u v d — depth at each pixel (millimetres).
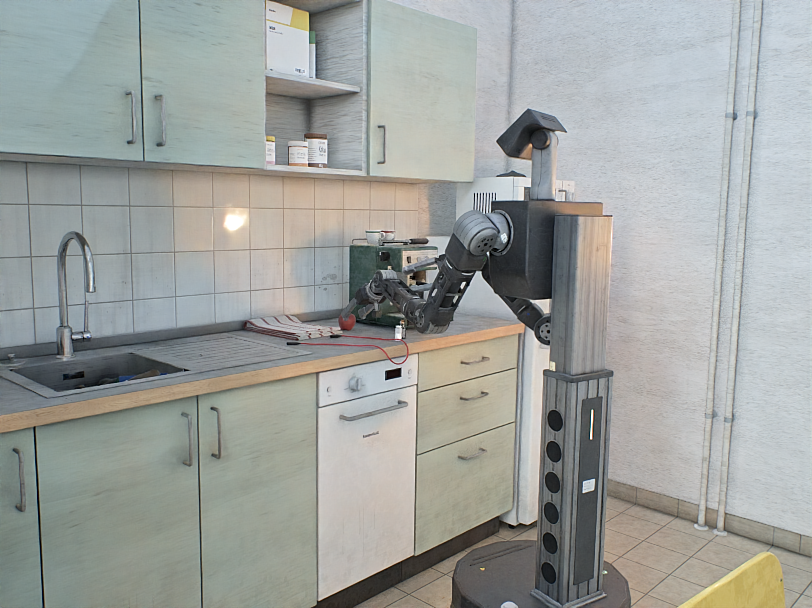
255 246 2648
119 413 1731
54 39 1779
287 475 2125
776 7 2825
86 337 2113
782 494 2955
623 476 3440
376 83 2569
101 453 1709
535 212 1934
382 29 2565
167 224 2389
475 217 1950
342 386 2244
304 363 2103
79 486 1678
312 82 2404
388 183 3111
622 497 3442
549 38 3522
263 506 2072
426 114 2772
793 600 2563
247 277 2636
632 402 3377
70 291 2182
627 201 3314
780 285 2896
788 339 2892
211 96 2104
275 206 2695
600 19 3332
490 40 3549
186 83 2043
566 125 3497
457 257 1982
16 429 1545
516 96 3679
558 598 2008
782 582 1191
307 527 2202
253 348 2279
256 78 2208
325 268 2901
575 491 1967
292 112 2705
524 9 3605
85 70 1840
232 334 2535
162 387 1783
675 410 3237
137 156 1960
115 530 1753
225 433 1955
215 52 2100
